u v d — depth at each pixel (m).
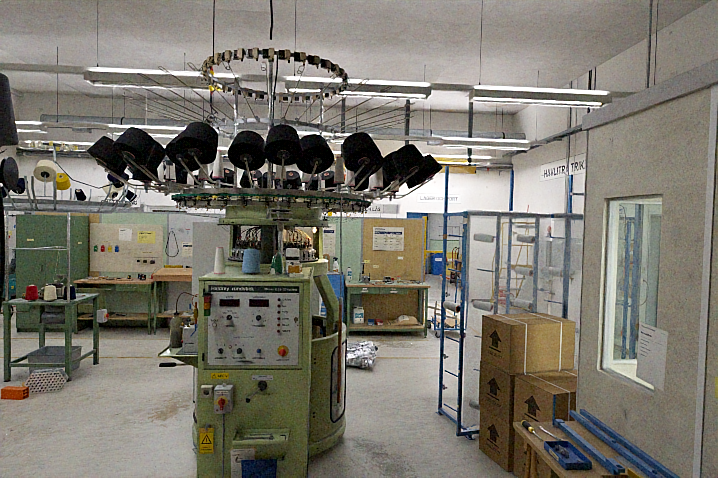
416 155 3.263
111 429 4.169
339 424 3.922
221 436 2.970
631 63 7.157
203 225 4.750
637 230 4.669
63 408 4.605
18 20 6.715
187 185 3.304
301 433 3.009
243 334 2.954
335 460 3.712
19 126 7.615
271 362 2.974
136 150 2.873
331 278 7.821
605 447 2.428
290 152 2.761
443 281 4.631
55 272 7.585
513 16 6.229
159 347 6.897
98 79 4.809
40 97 10.810
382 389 5.345
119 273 8.105
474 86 5.178
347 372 5.931
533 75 8.603
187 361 3.026
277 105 11.223
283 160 2.771
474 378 5.809
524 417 3.429
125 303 8.130
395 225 8.440
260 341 2.964
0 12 6.465
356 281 8.146
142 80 4.843
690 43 5.999
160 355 2.991
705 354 2.073
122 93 10.473
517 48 7.331
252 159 2.953
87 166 10.943
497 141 8.296
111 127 7.724
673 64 6.287
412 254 8.482
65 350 5.353
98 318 5.983
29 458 3.635
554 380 3.454
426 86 5.068
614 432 2.544
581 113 8.536
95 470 3.483
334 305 4.359
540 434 2.564
